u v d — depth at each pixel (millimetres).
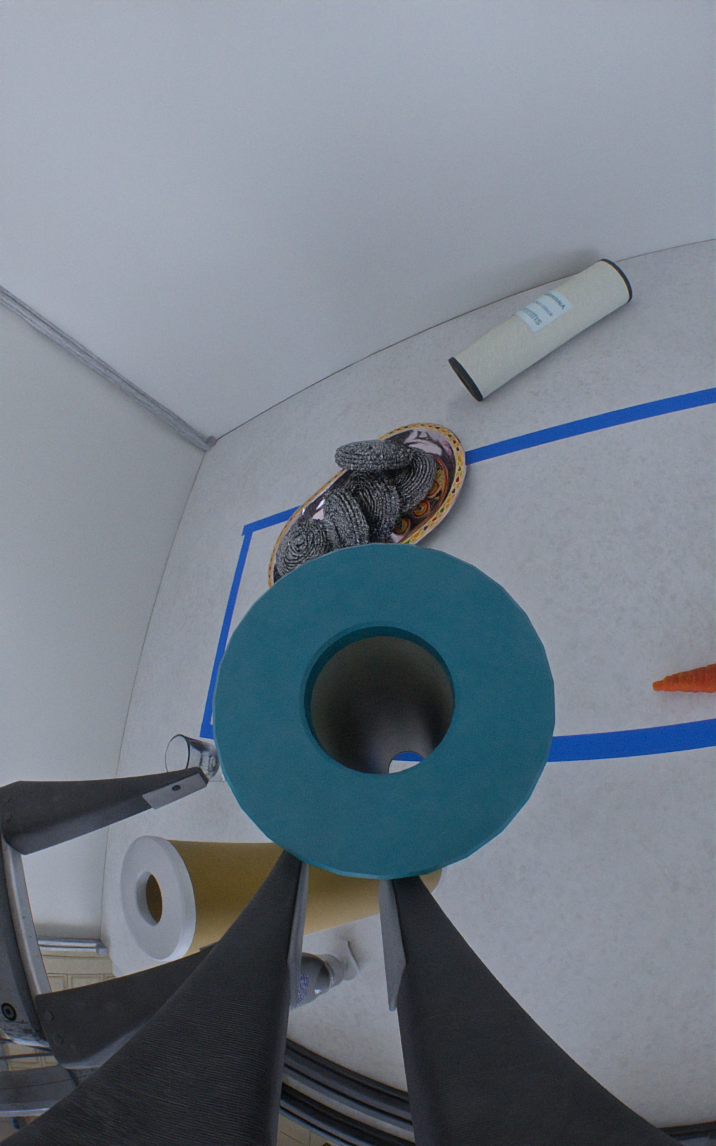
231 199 457
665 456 341
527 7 170
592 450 392
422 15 207
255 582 622
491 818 63
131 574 768
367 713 143
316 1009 291
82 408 710
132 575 769
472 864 299
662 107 237
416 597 84
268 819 66
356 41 248
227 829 459
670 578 303
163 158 384
